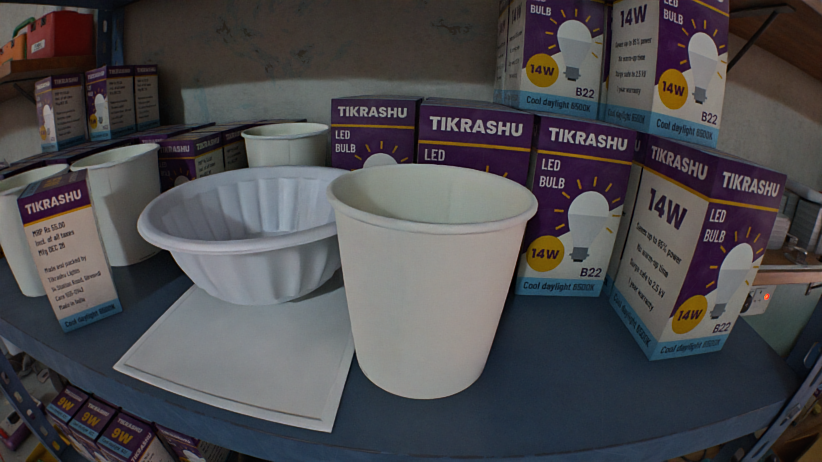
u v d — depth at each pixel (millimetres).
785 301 569
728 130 443
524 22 258
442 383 162
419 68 449
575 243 246
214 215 269
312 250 196
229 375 163
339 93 465
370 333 157
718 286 166
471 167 230
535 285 261
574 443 137
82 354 146
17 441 292
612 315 237
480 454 135
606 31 256
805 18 204
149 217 181
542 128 218
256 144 317
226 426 138
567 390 171
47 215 138
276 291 199
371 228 131
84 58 376
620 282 240
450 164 229
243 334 197
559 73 272
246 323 207
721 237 154
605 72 270
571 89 276
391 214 210
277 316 218
